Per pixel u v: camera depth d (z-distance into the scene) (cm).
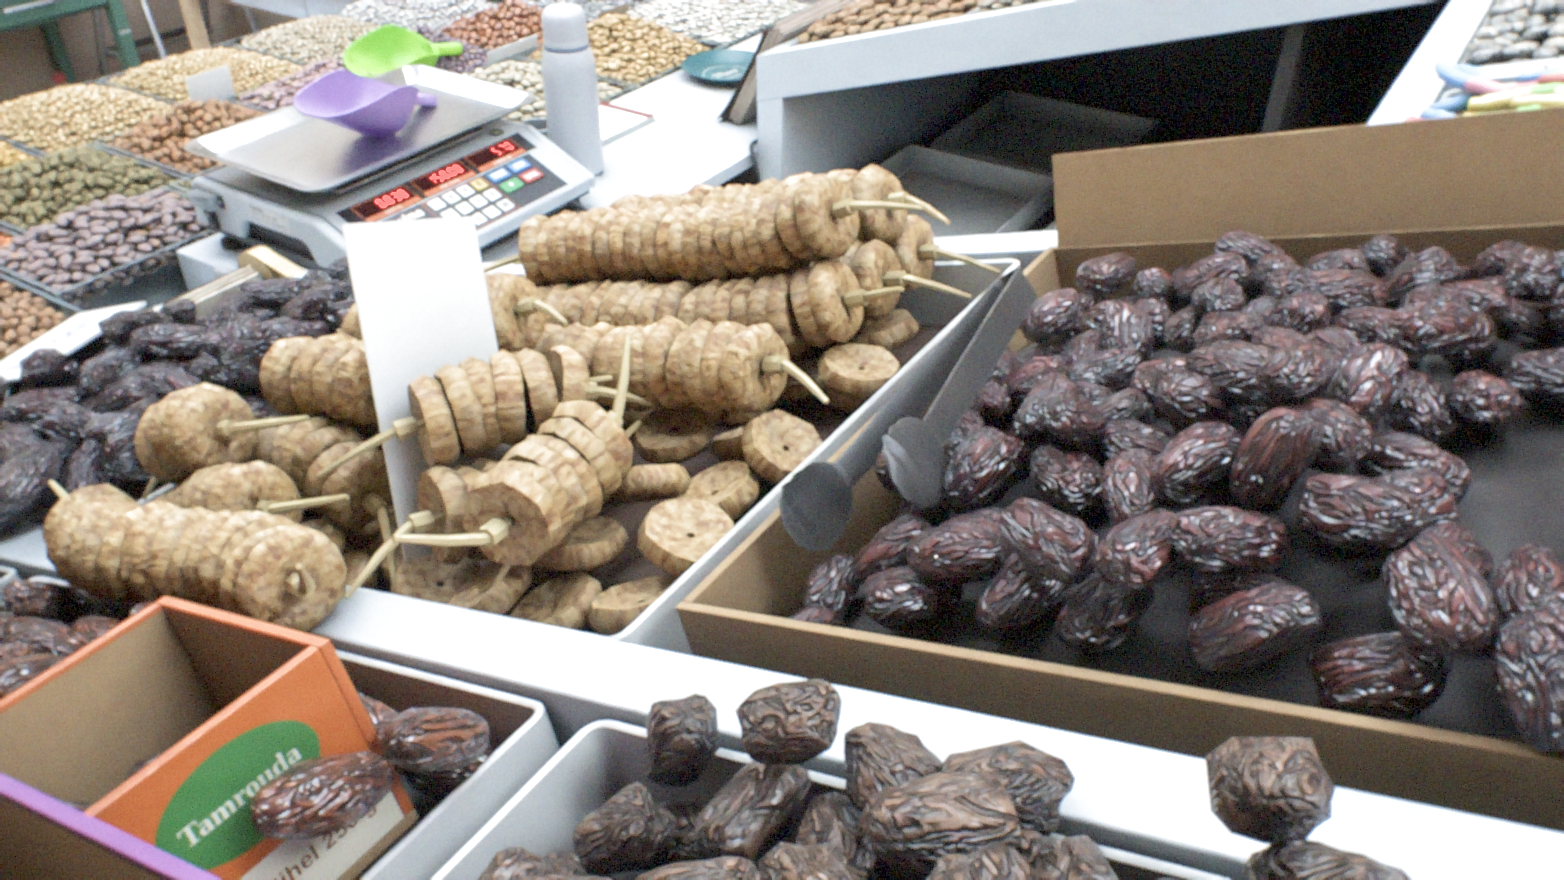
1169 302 56.8
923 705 35.6
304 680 34.8
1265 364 37.5
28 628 49.1
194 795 32.4
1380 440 37.4
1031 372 47.7
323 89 145.6
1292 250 59.5
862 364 63.1
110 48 410.3
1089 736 35.1
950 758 29.6
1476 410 37.7
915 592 39.9
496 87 160.3
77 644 48.8
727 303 64.6
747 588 45.7
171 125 183.6
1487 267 50.4
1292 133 58.1
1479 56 78.5
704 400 58.5
